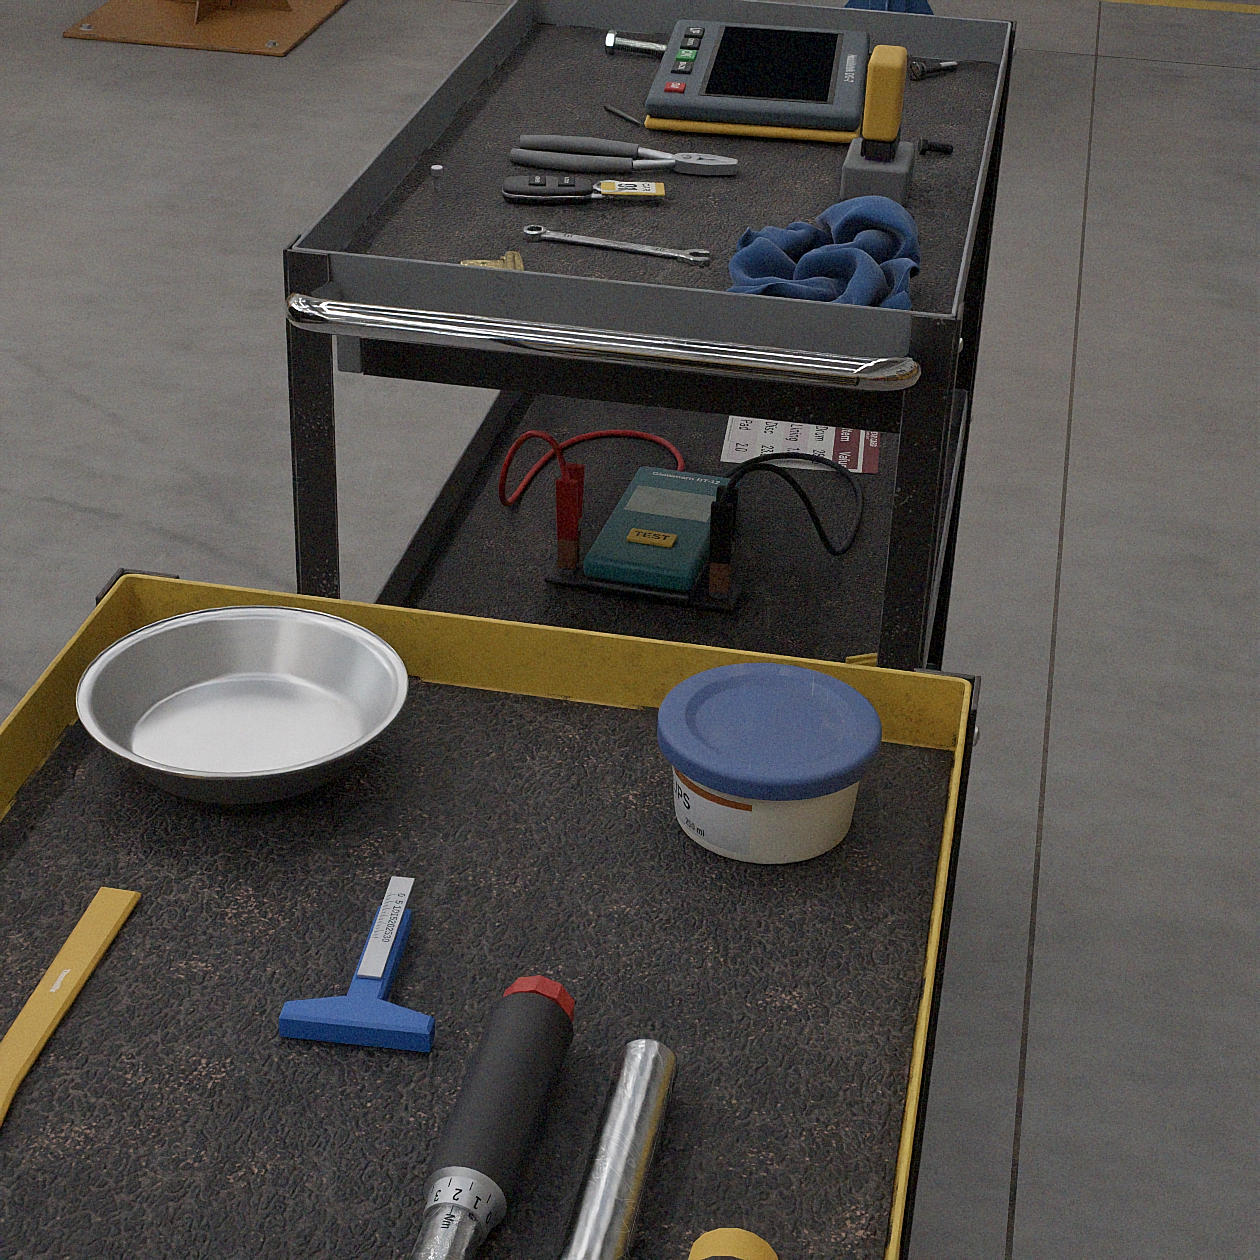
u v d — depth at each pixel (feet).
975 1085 7.266
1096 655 9.585
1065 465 11.125
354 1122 2.903
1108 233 13.894
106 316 12.315
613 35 6.878
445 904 3.296
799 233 5.408
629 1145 2.771
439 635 3.776
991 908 8.063
